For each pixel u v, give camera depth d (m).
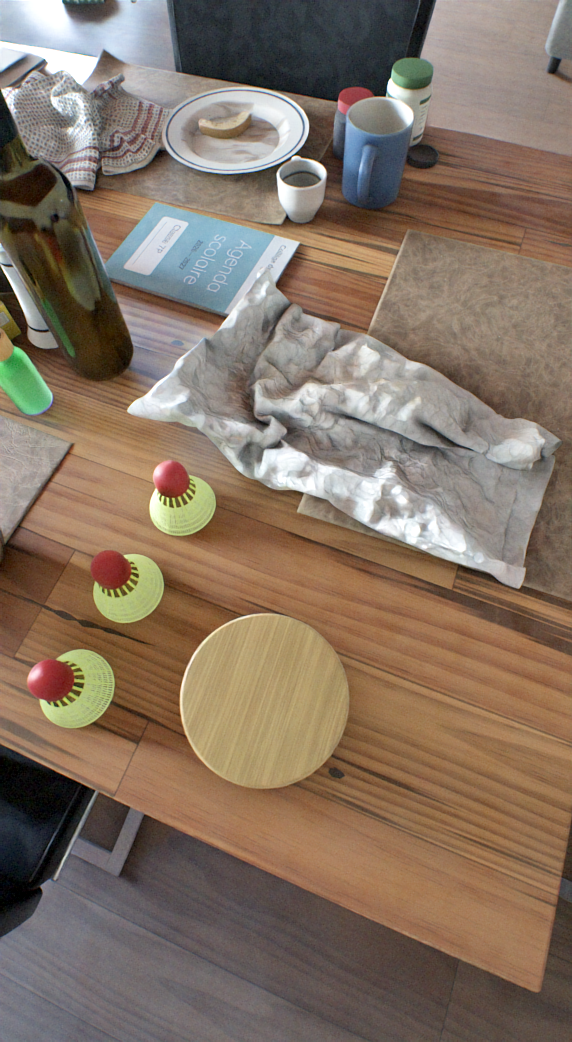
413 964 0.964
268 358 0.528
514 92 2.095
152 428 0.551
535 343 0.587
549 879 0.383
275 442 0.474
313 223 0.676
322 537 0.498
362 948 0.976
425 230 0.667
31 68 0.832
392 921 0.375
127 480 0.527
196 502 0.486
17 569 0.490
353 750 0.423
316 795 0.410
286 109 0.746
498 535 0.484
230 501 0.515
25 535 0.504
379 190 0.658
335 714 0.311
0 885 0.636
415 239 0.658
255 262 0.641
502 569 0.423
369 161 0.601
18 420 0.559
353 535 0.498
